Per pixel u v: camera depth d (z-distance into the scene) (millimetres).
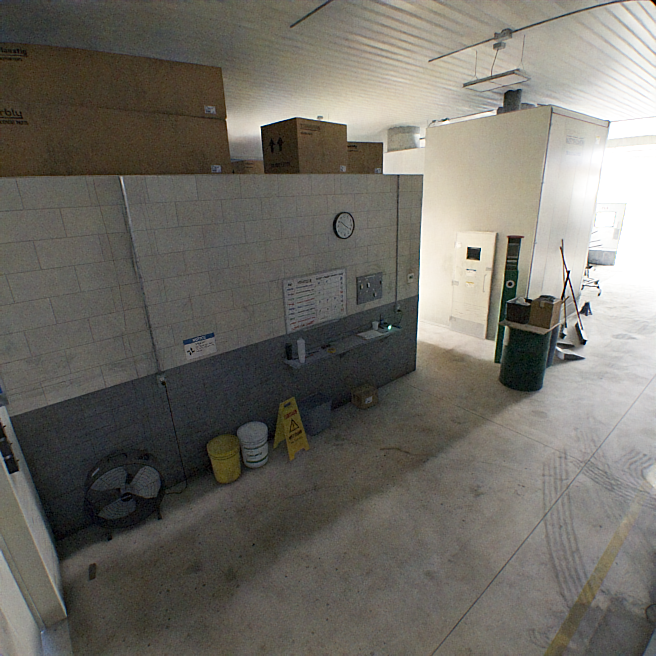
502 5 3251
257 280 3690
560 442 3992
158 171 3161
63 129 2673
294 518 3212
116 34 3499
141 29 3396
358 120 8128
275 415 4244
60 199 2562
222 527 3154
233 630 2382
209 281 3383
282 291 3906
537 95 6543
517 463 3720
